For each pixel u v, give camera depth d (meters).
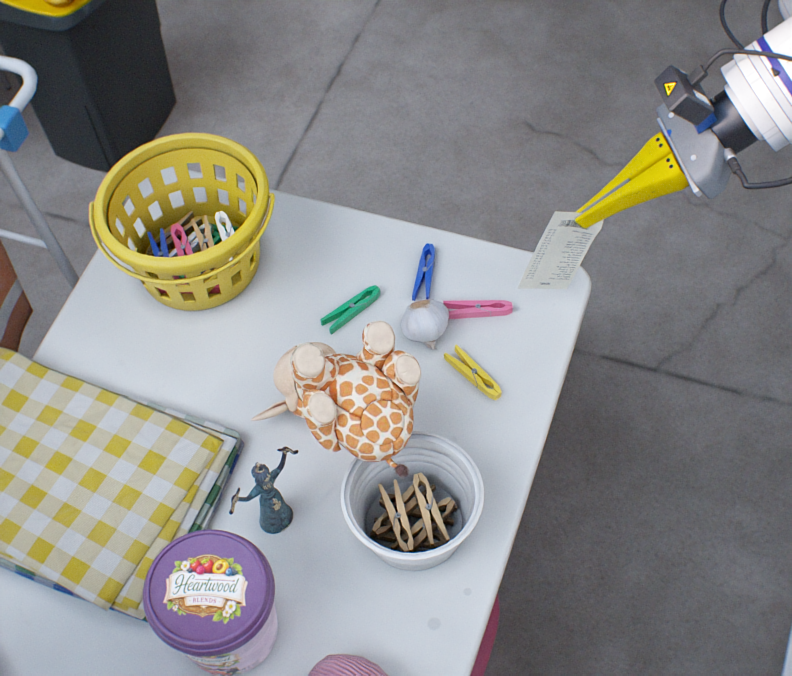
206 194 1.243
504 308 1.174
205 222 1.223
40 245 1.374
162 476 1.054
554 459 1.902
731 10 2.565
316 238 1.248
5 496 1.046
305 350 0.942
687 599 1.748
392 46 2.513
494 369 1.143
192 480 1.051
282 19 2.583
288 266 1.227
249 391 1.137
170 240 1.223
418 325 1.130
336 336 1.172
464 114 2.380
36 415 1.099
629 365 2.006
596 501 1.854
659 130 2.339
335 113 2.394
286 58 2.502
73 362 1.163
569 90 2.414
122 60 2.129
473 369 1.131
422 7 2.590
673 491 1.859
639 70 2.447
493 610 1.506
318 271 1.222
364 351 0.997
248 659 0.937
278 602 1.006
